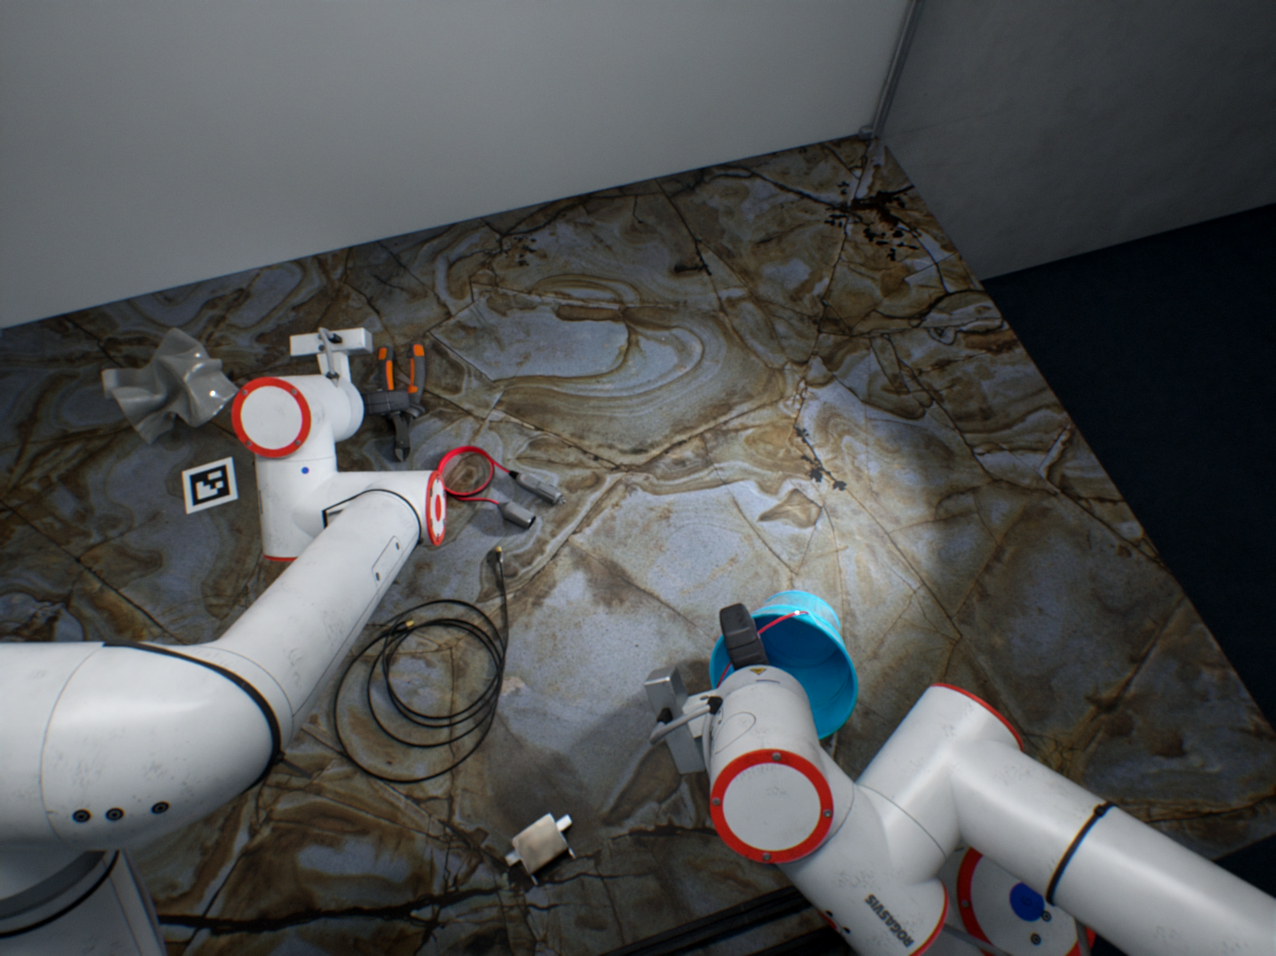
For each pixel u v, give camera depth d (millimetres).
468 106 1145
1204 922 433
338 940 837
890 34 1262
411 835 886
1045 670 976
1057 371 2120
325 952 831
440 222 1315
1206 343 2168
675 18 1124
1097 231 2240
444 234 1312
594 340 1211
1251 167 2205
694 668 977
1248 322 2205
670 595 1021
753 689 586
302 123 1087
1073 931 637
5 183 1024
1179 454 2002
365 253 1292
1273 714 1696
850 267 1282
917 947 512
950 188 1857
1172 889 448
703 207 1344
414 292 1254
